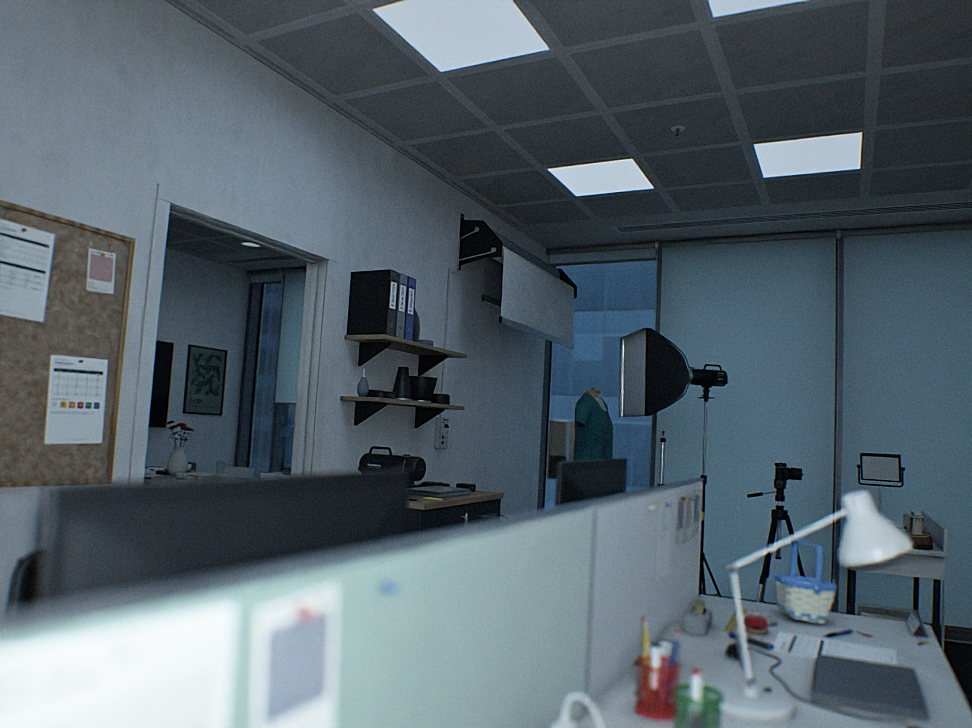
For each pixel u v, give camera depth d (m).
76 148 2.380
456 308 4.763
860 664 1.639
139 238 2.611
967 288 4.722
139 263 2.613
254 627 0.589
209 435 7.378
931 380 4.769
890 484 4.820
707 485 5.385
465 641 0.921
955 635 4.569
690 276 5.608
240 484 0.851
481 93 3.355
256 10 2.734
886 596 4.757
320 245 3.510
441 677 0.866
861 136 3.553
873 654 1.780
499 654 1.012
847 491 4.939
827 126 3.465
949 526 4.630
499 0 2.603
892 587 4.746
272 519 0.883
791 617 2.145
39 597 0.637
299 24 2.821
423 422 4.285
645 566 1.752
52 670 0.432
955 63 2.790
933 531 3.997
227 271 7.576
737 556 5.231
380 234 3.982
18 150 2.204
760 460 5.229
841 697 1.416
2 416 2.160
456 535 0.895
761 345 5.309
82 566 0.664
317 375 3.520
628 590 1.616
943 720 1.347
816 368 5.116
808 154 3.829
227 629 0.561
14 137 2.191
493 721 0.997
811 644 1.856
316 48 3.010
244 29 2.877
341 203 3.672
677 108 3.389
